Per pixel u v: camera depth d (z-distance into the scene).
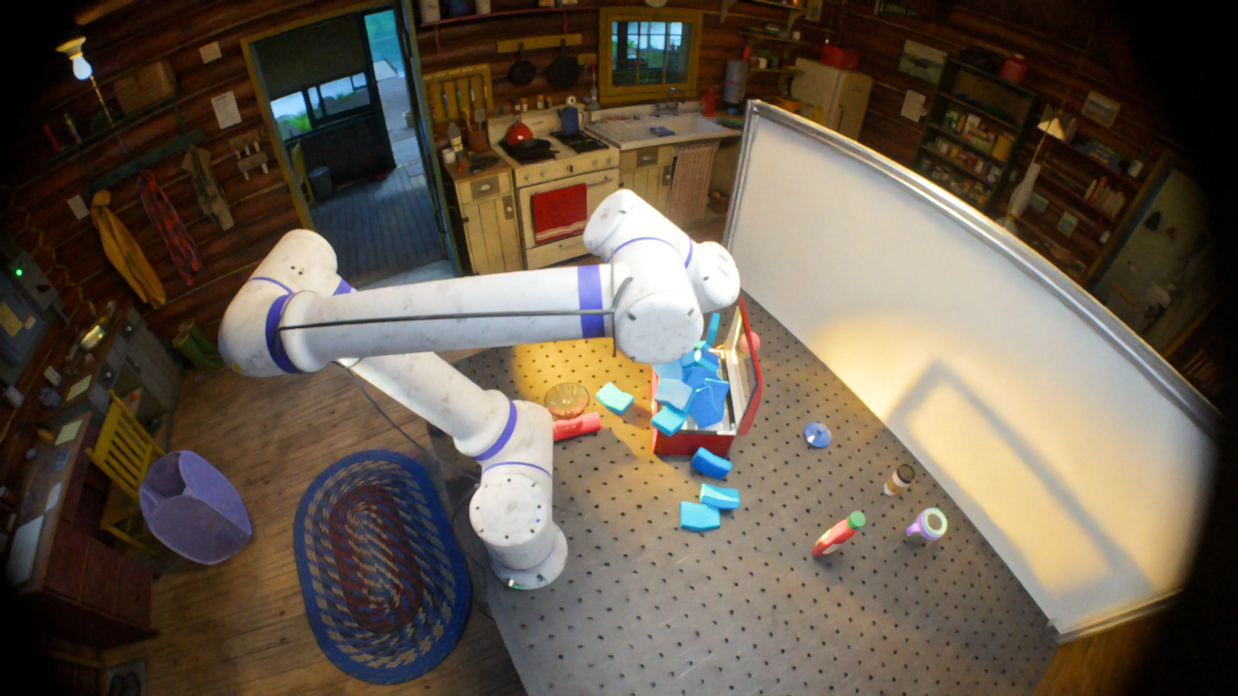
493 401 0.886
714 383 1.132
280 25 1.660
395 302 0.469
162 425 2.067
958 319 0.903
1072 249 2.283
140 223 1.865
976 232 0.753
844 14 3.304
